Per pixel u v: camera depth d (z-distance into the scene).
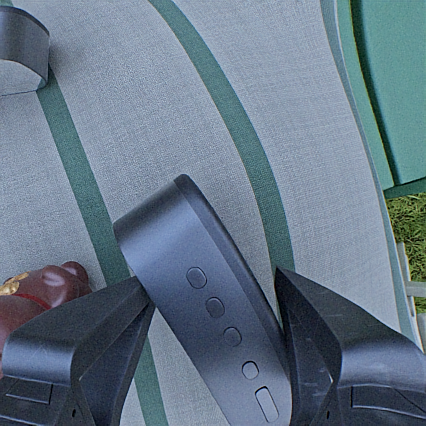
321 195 0.140
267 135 0.147
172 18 0.148
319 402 0.077
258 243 0.160
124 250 0.121
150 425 0.198
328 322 0.066
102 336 0.092
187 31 0.147
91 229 0.188
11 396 0.079
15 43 0.130
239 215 0.161
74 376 0.079
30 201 0.197
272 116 0.143
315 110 0.128
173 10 0.146
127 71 0.165
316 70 0.121
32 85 0.171
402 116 0.314
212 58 0.147
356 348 0.051
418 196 0.610
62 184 0.189
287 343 0.105
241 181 0.157
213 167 0.161
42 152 0.189
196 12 0.140
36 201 0.196
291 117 0.137
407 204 0.615
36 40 0.143
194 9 0.140
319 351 0.070
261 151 0.150
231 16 0.132
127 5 0.154
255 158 0.152
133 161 0.174
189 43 0.149
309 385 0.083
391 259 0.126
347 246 0.136
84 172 0.184
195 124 0.160
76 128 0.180
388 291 0.128
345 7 0.314
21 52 0.134
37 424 0.071
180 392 0.188
